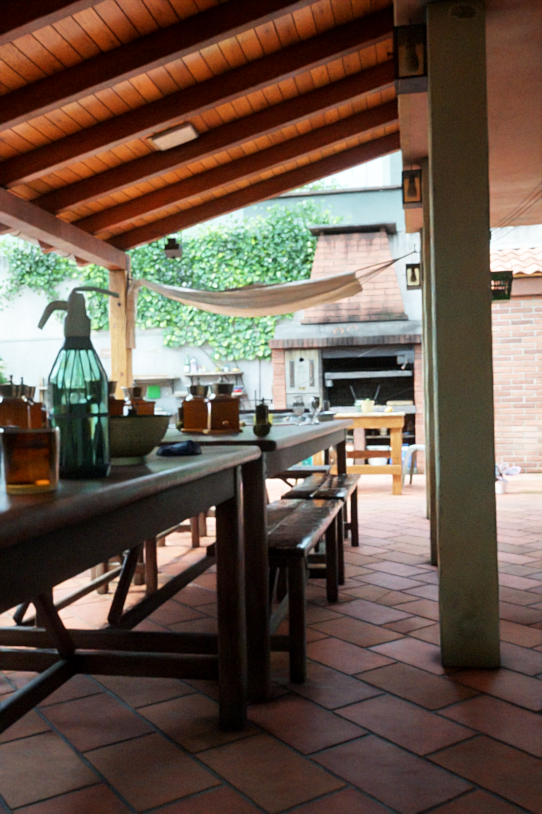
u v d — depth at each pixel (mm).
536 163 4281
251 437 2388
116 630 2387
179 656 2121
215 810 1663
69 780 1814
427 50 2550
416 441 9592
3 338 11506
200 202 6362
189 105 4398
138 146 4968
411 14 2614
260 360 10769
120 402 2400
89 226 5900
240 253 10692
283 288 6147
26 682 2481
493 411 2501
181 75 4248
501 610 3211
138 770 1857
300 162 6141
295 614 2395
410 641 2820
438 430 2532
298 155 5594
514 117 3581
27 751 1975
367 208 13350
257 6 3658
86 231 5905
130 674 2138
